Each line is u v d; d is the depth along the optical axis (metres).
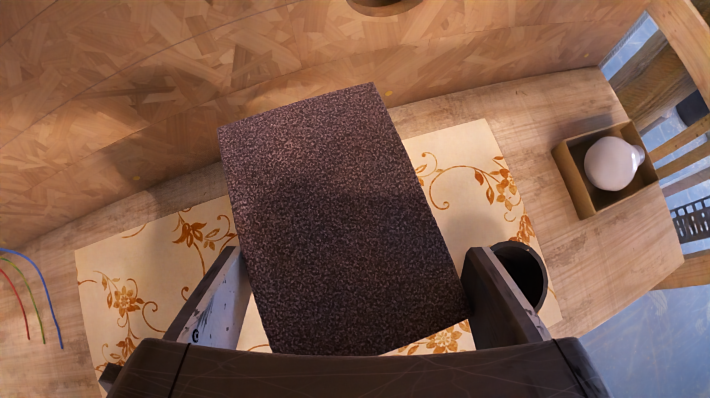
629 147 0.268
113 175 0.278
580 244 0.305
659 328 0.979
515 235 0.308
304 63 0.240
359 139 0.126
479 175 0.325
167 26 0.159
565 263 0.300
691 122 1.184
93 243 0.312
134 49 0.163
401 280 0.109
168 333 0.072
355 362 0.056
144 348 0.054
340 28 0.215
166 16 0.152
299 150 0.124
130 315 0.291
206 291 0.090
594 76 0.362
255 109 0.275
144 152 0.267
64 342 0.281
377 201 0.118
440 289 0.109
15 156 0.181
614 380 0.940
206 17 0.166
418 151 0.332
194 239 0.312
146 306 0.294
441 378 0.052
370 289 0.108
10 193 0.215
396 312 0.106
